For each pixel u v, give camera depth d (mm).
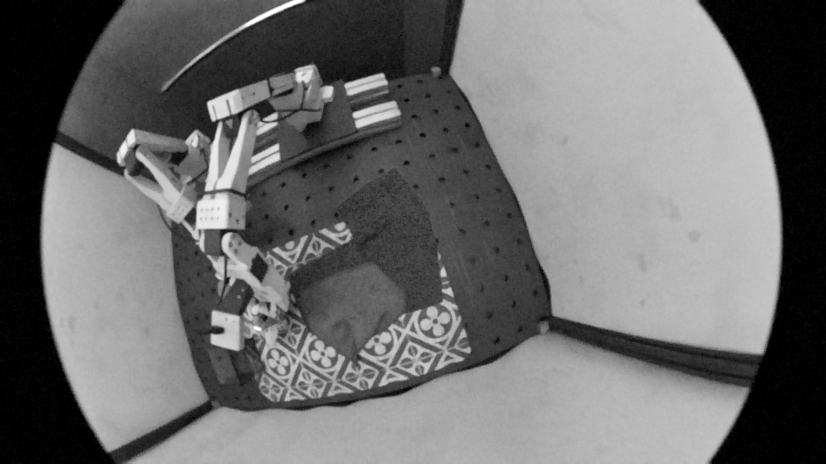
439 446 177
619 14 62
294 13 442
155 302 274
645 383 104
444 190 395
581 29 111
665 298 123
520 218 390
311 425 264
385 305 334
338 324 346
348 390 338
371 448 199
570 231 267
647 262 147
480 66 326
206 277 363
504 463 121
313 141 359
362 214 379
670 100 68
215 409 302
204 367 329
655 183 116
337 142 392
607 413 113
